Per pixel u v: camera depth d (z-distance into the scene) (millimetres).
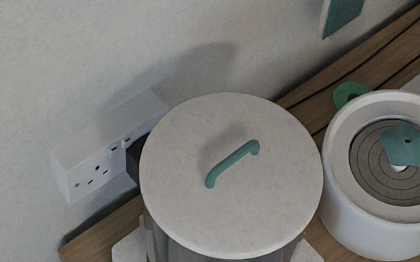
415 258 1420
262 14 1330
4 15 970
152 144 1114
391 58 1578
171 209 1077
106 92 1210
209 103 1141
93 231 1416
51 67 1092
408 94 1405
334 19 1349
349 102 1393
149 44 1194
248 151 1086
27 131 1155
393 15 1641
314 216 1444
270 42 1409
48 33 1042
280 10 1356
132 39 1161
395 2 1606
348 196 1336
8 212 1265
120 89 1227
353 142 1384
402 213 1328
